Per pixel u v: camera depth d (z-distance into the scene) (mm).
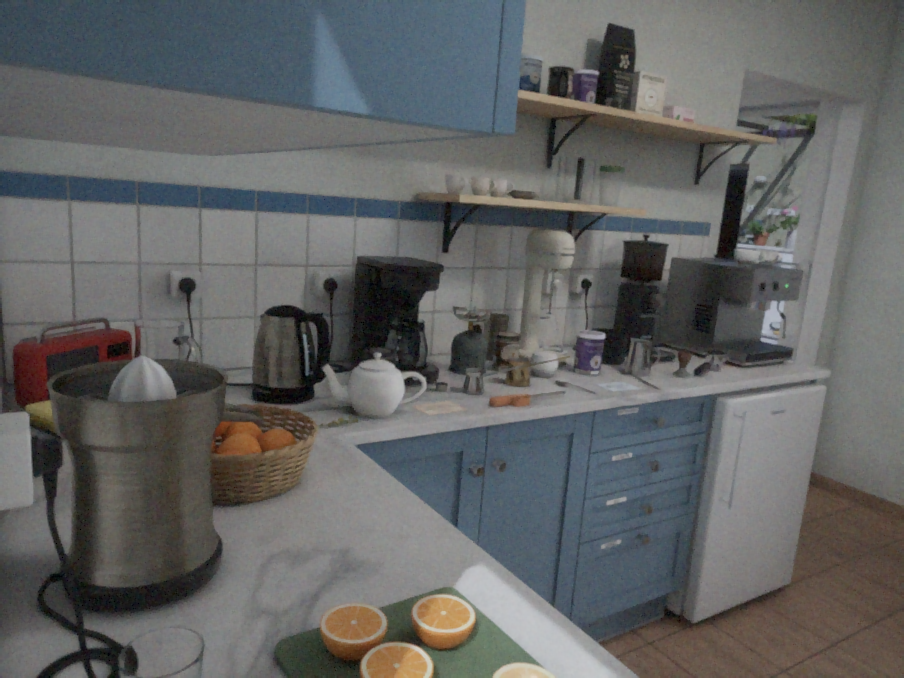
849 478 3676
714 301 2527
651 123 2309
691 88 2707
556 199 2454
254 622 816
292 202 1924
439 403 1746
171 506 821
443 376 2025
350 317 2100
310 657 747
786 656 2295
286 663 735
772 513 2493
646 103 2443
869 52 3309
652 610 2419
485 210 2286
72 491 824
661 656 2242
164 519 818
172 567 832
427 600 808
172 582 829
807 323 3682
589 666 781
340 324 2083
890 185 3437
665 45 2583
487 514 1805
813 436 2536
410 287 1833
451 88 417
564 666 778
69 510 1056
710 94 2774
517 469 1841
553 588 2022
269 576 914
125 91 370
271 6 351
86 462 788
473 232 2278
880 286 3498
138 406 759
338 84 378
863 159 3482
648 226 2727
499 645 790
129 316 1757
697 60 2692
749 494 2382
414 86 403
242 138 653
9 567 896
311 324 2032
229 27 342
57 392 824
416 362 1865
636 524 2162
